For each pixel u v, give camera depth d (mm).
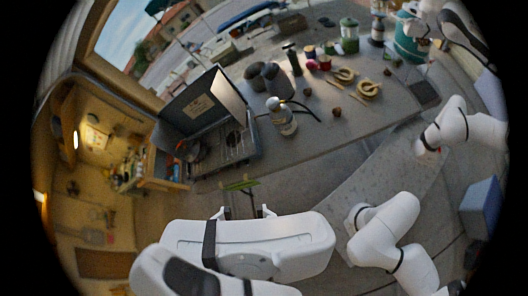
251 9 2680
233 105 631
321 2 2567
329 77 750
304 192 1294
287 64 921
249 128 737
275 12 3133
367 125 579
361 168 634
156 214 2107
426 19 131
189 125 869
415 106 480
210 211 1626
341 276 847
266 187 1460
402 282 139
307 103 748
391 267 180
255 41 2678
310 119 710
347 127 618
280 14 2908
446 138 233
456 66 673
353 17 1886
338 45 778
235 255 95
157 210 2125
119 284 974
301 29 2205
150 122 1545
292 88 768
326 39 1893
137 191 2164
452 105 211
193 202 1789
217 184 800
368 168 618
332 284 841
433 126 341
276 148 730
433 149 375
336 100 686
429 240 562
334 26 1956
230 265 97
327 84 739
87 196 1363
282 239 129
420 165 480
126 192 1891
